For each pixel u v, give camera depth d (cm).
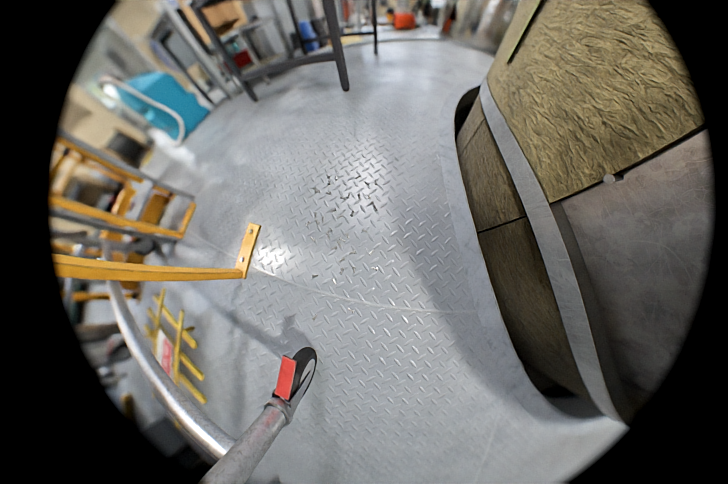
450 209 40.4
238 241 36.9
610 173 8.9
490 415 15.3
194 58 44.6
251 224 38.5
